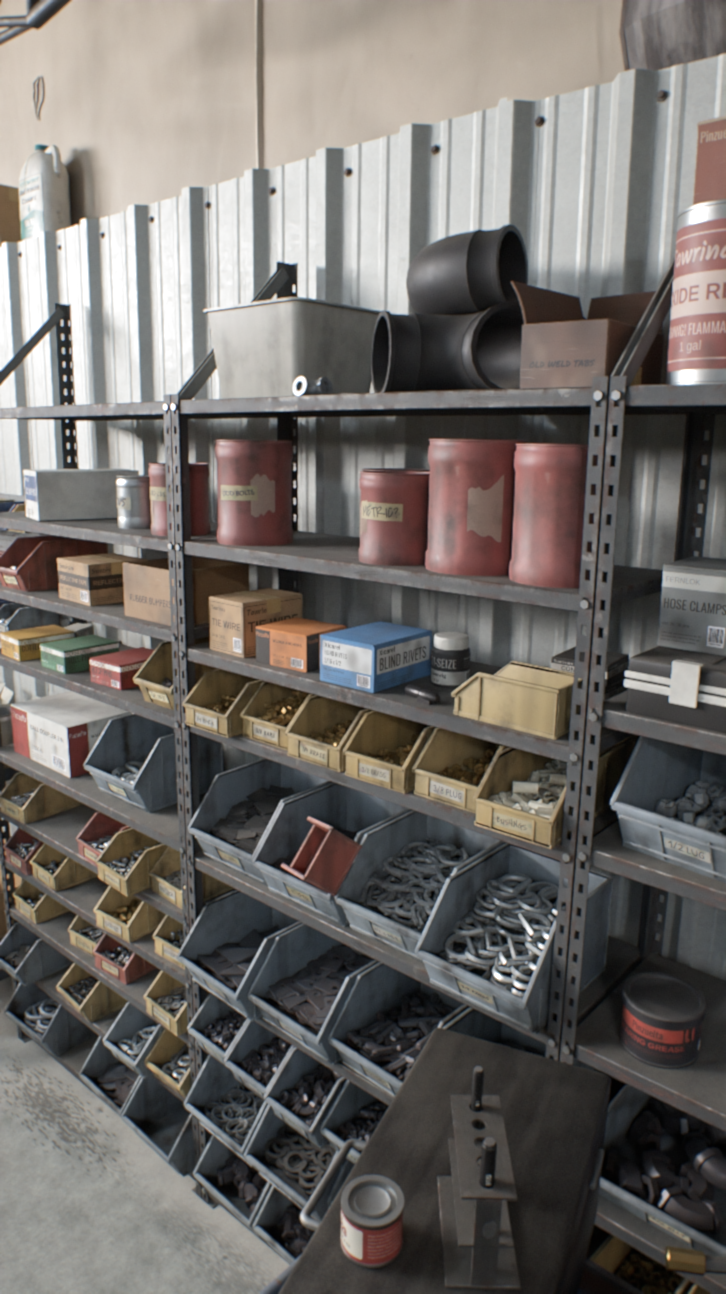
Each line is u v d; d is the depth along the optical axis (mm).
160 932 2116
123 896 2284
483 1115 872
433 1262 826
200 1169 2070
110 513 2250
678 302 1095
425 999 1821
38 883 2448
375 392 1506
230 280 2106
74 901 2346
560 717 1286
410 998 1807
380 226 1789
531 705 1301
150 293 2310
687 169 1379
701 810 1321
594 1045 1326
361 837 1645
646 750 1258
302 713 1657
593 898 1436
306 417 1922
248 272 2023
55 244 2561
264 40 2103
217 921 1983
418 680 1591
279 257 1986
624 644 1586
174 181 2400
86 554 2397
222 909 1988
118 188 2563
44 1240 2012
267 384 1624
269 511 1697
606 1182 1338
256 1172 2123
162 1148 2216
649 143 1408
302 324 1544
